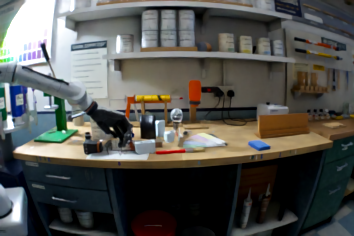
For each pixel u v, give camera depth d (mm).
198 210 1388
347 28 1431
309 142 878
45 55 826
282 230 1170
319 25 1414
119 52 1216
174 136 932
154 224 1070
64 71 1372
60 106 1085
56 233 949
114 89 1421
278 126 1036
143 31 1166
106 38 1358
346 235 882
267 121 1031
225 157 803
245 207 1020
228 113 1452
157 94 1445
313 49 1437
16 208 521
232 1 1152
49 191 815
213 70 1442
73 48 1346
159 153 849
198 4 1127
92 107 745
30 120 1052
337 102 1538
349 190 1222
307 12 1389
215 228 1232
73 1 1103
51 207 986
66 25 1154
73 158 767
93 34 1345
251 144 902
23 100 1120
